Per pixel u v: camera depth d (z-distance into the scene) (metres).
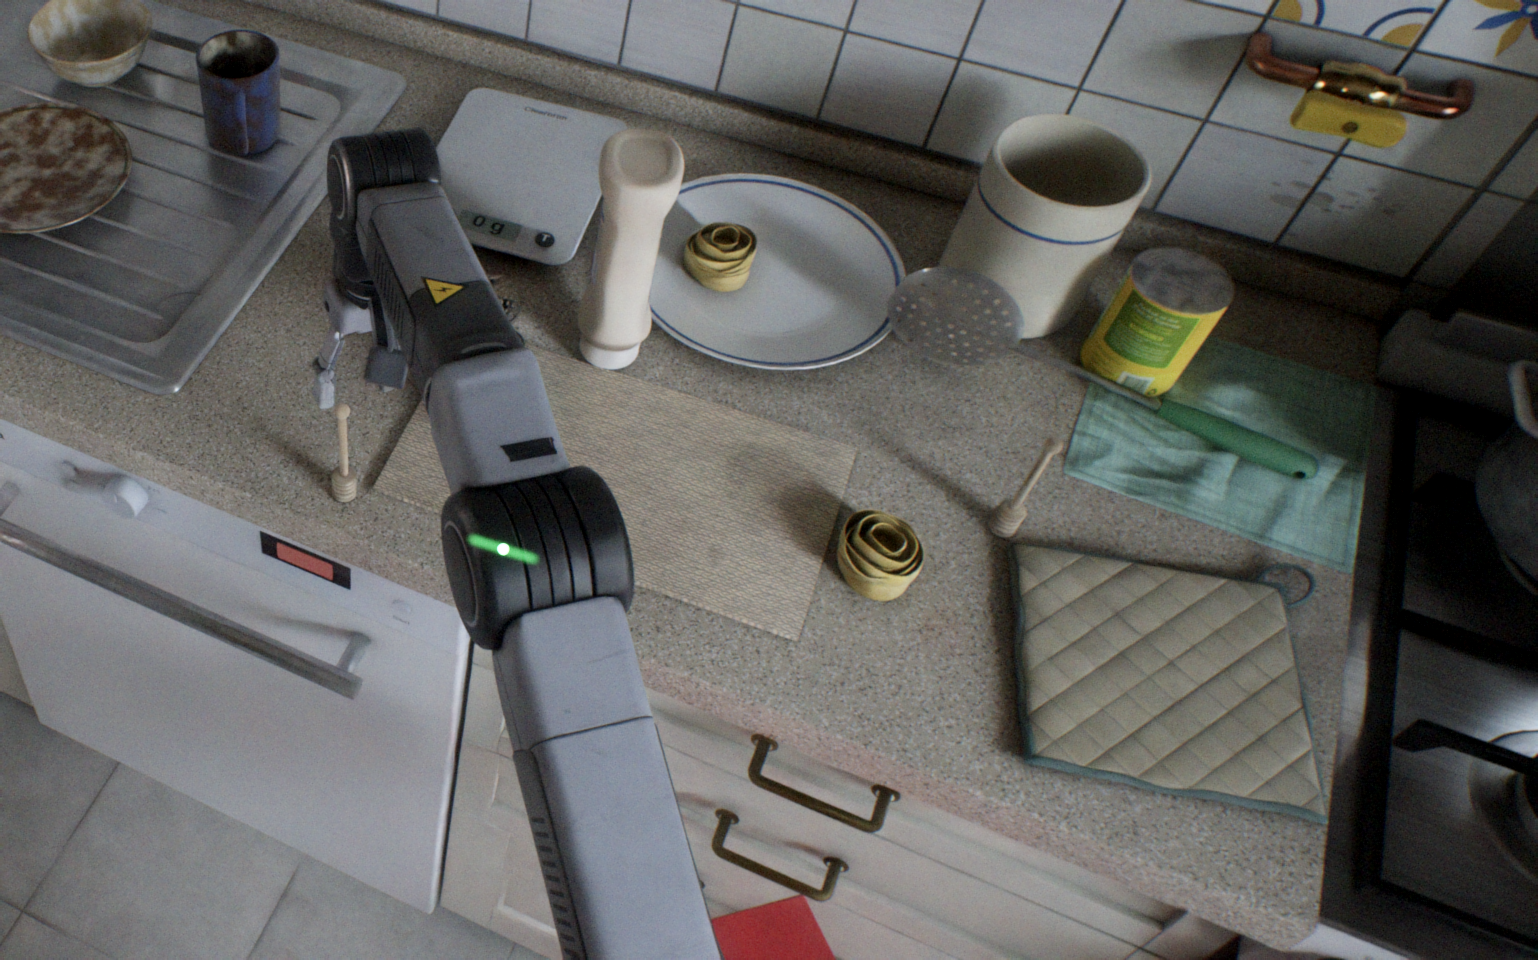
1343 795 0.981
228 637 1.306
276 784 1.676
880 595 1.072
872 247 1.284
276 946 1.842
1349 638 1.055
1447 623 1.047
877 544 1.061
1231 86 1.151
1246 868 0.939
